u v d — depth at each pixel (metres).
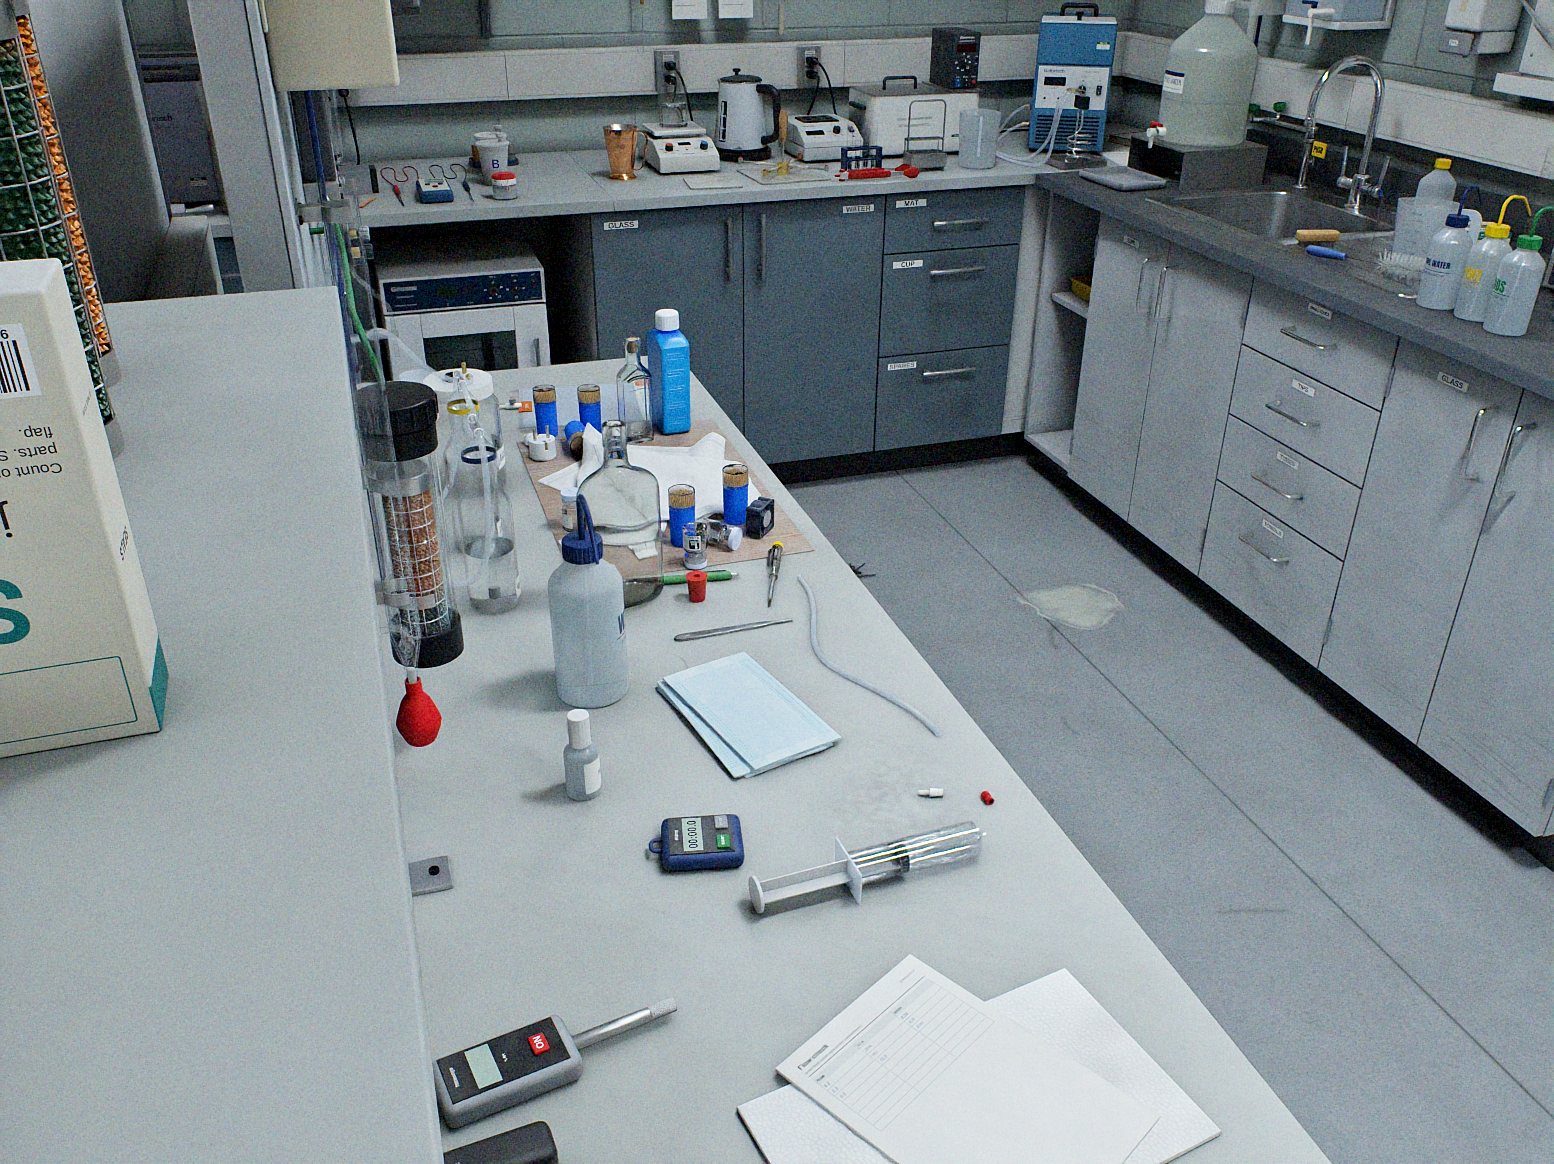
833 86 3.983
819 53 3.900
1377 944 2.248
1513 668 2.335
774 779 1.178
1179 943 2.246
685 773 1.185
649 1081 0.882
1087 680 2.983
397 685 1.310
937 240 3.643
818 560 1.556
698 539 1.511
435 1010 0.935
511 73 3.675
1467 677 2.440
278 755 0.336
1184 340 3.124
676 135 3.624
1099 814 2.555
